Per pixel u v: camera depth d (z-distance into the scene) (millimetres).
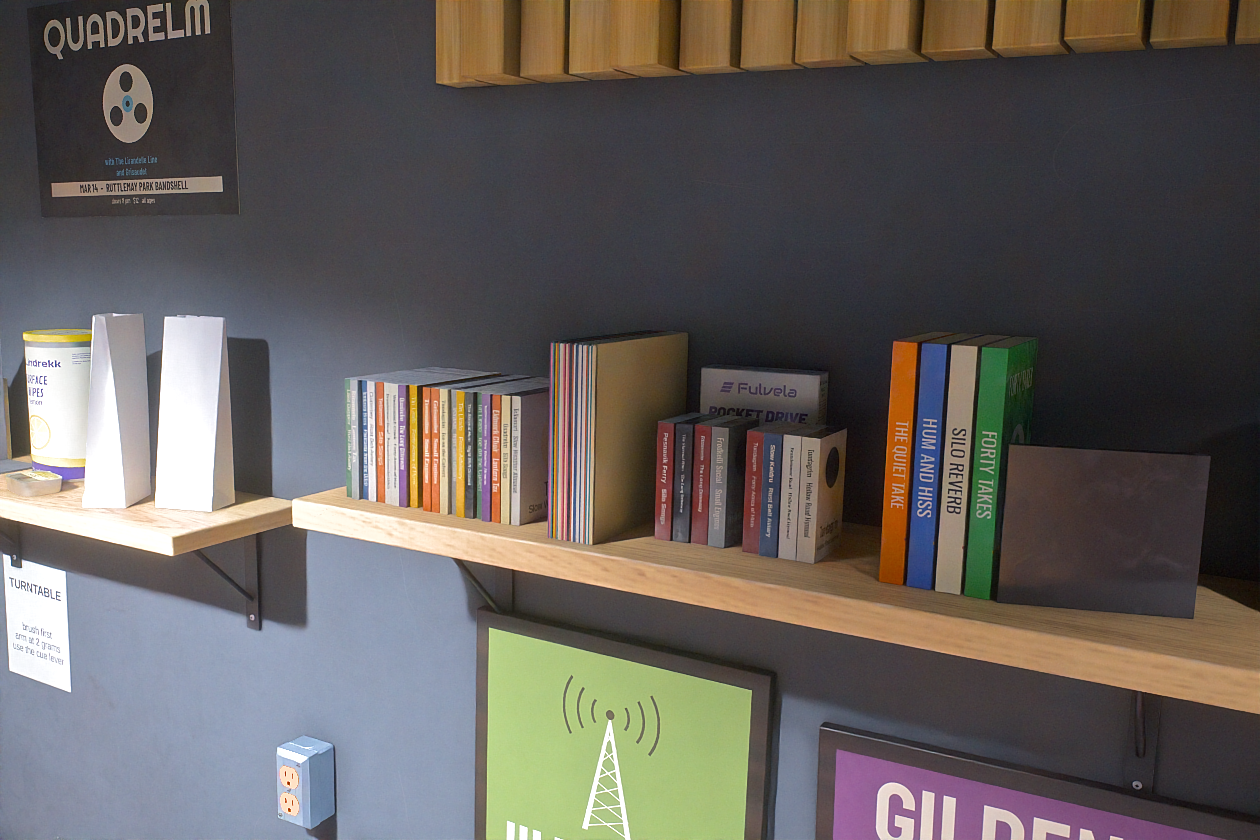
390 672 1455
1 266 1749
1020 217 1010
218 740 1639
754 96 1117
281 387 1487
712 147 1146
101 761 1784
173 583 1644
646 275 1201
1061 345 1006
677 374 1127
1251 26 880
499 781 1366
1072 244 991
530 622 1313
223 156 1483
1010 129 1004
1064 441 1015
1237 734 976
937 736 1108
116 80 1566
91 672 1767
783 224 1119
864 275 1086
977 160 1022
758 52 1078
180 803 1700
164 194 1548
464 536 1056
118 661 1730
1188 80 932
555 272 1256
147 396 1487
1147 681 778
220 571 1500
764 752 1185
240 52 1447
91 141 1608
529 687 1326
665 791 1251
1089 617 845
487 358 1317
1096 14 893
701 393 1115
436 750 1433
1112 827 1020
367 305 1396
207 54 1474
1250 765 974
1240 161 921
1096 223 980
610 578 983
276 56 1418
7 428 1707
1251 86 911
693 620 1226
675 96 1159
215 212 1504
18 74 1671
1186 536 838
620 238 1211
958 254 1040
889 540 913
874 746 1123
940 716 1104
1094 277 986
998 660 826
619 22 1097
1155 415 976
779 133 1109
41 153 1665
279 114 1428
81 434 1573
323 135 1397
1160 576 846
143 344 1471
